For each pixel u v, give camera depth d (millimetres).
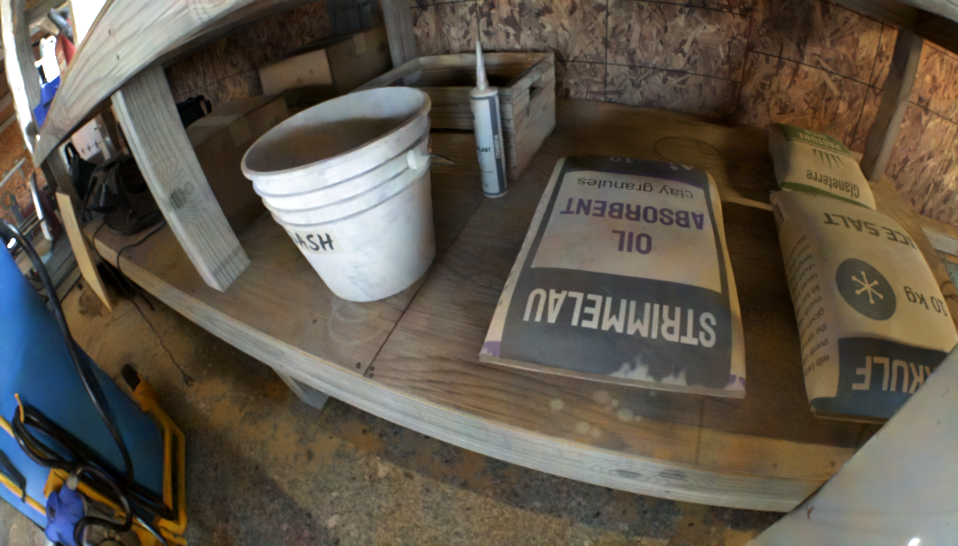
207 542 605
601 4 938
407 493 776
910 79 588
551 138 948
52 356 347
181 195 475
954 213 888
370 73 1010
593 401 446
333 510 731
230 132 645
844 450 359
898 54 598
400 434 884
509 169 792
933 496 68
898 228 496
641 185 568
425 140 469
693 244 468
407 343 516
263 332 533
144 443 592
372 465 822
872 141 788
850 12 686
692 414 424
